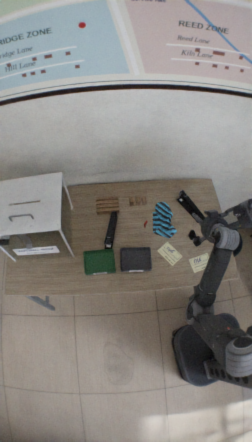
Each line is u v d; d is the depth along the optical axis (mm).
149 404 1345
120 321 1650
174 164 1229
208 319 740
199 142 1092
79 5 494
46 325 1618
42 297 1719
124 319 1658
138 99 866
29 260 1089
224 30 574
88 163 1175
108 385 1418
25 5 454
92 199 1251
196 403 1332
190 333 1370
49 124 930
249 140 1076
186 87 802
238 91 809
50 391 1372
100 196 1260
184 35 610
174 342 1419
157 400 1359
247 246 1926
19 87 736
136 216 1206
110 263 1088
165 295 1743
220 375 1047
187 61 705
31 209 888
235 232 765
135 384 1424
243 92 809
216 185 1417
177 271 1074
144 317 1665
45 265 1080
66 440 1169
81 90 789
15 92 751
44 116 889
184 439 1179
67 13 514
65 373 1450
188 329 1382
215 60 692
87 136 1018
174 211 1221
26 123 904
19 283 1034
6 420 1200
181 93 844
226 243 755
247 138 1064
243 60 677
